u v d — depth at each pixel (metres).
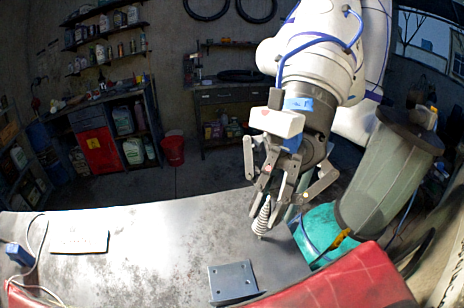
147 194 1.517
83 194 1.414
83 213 0.253
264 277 0.198
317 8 0.144
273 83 1.614
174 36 1.545
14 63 0.541
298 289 0.062
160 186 1.613
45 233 0.183
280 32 0.331
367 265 0.063
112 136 1.438
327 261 0.444
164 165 1.881
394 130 0.242
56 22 0.790
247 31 1.714
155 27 1.413
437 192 0.678
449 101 1.250
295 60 0.164
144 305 0.150
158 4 1.256
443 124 1.335
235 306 0.065
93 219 0.247
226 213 0.289
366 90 0.421
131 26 1.179
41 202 1.093
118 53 1.343
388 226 1.150
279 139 0.139
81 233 0.213
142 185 1.609
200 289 0.182
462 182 0.263
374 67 0.382
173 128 2.206
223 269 0.206
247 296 0.140
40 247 0.153
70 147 1.472
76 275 0.151
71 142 1.580
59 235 0.193
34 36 0.674
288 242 0.242
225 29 1.645
